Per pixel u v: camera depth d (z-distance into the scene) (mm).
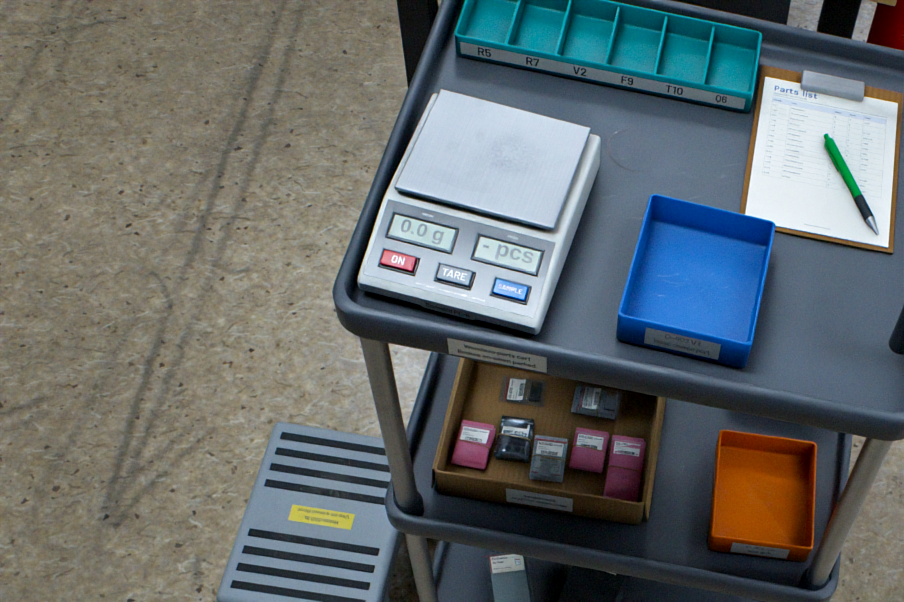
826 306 1100
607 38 1221
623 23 1232
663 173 1149
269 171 2192
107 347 1972
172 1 2357
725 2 2252
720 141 1179
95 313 2000
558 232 1039
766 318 1084
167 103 2234
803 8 2610
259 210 2147
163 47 2297
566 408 1437
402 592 1844
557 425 1424
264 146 2218
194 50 2305
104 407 1920
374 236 1023
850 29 1631
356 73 2336
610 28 1228
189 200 2136
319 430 1697
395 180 1041
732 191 1150
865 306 1106
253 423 1944
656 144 1165
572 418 1432
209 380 1970
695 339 1026
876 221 1153
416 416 1381
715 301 1081
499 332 1035
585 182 1075
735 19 1235
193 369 1976
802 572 1382
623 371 1014
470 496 1359
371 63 2354
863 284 1119
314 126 2258
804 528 1406
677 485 1413
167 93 2245
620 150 1155
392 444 1204
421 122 1077
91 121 2189
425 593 1520
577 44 1210
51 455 1868
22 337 1959
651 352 1048
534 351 1008
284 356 2012
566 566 1730
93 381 1939
